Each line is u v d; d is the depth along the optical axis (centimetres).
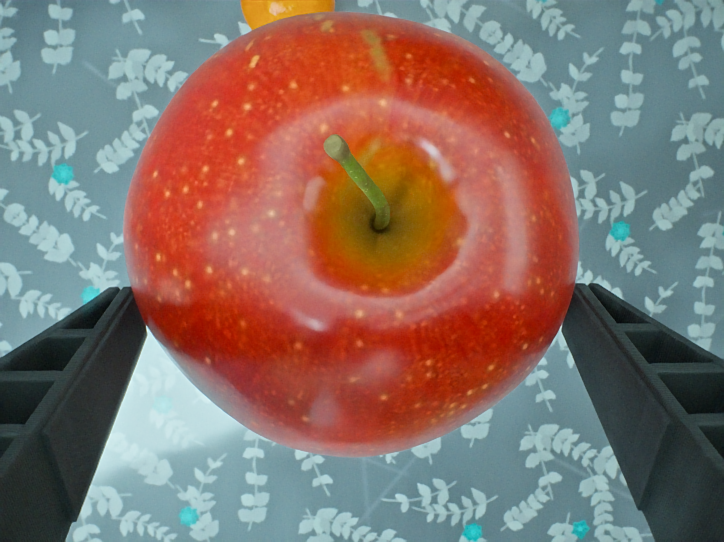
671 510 7.8
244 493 46.5
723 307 46.3
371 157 8.5
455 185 8.3
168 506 46.4
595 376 9.9
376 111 8.2
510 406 46.5
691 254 45.7
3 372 8.4
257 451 46.2
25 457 7.1
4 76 42.5
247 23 39.8
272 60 8.5
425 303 7.9
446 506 47.2
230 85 8.5
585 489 47.5
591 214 45.1
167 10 42.4
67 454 8.0
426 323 8.0
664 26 43.8
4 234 43.7
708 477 7.0
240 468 46.3
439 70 8.6
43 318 44.5
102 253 44.1
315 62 8.4
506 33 43.4
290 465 46.4
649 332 9.6
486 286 8.2
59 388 8.1
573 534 47.9
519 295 8.5
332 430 8.7
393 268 8.2
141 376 45.2
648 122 44.5
